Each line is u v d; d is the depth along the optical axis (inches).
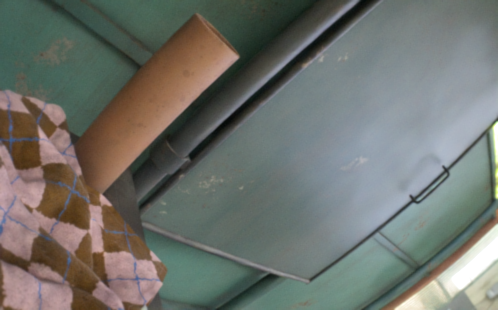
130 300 10.23
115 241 11.60
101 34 22.26
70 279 8.05
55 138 12.81
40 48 21.76
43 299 6.27
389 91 28.53
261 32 27.61
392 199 40.85
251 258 37.54
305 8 27.45
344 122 28.93
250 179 29.28
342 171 33.17
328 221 38.23
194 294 50.56
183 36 11.46
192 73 11.68
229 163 27.30
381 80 27.37
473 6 25.58
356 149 31.82
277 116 25.98
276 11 26.81
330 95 26.48
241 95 22.68
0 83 21.88
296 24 21.45
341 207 37.34
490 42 29.48
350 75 25.89
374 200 39.19
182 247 41.82
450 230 77.57
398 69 27.26
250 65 22.28
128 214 14.91
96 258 10.95
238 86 22.45
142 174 24.39
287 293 62.05
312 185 32.84
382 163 34.93
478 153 56.69
